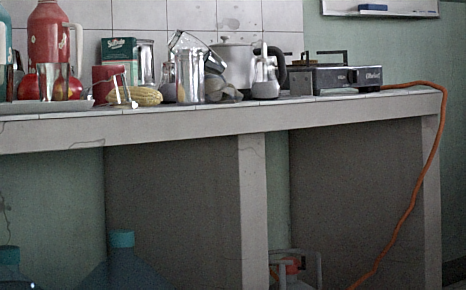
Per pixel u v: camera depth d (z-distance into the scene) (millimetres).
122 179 2452
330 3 3208
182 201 2272
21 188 2340
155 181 2351
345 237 2829
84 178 2475
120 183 2458
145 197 2379
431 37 3638
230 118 2082
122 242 2128
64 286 2400
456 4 3785
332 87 2501
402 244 2668
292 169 3002
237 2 2904
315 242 2918
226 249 2152
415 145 2650
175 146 2297
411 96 2560
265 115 2158
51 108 1819
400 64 3481
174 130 1968
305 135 2966
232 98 2245
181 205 2274
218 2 2849
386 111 2476
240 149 2137
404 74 3493
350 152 2828
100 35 2538
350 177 2824
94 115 1828
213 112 2048
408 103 2548
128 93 2052
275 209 2961
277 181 2977
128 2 2613
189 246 2248
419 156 2638
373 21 3386
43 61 2225
